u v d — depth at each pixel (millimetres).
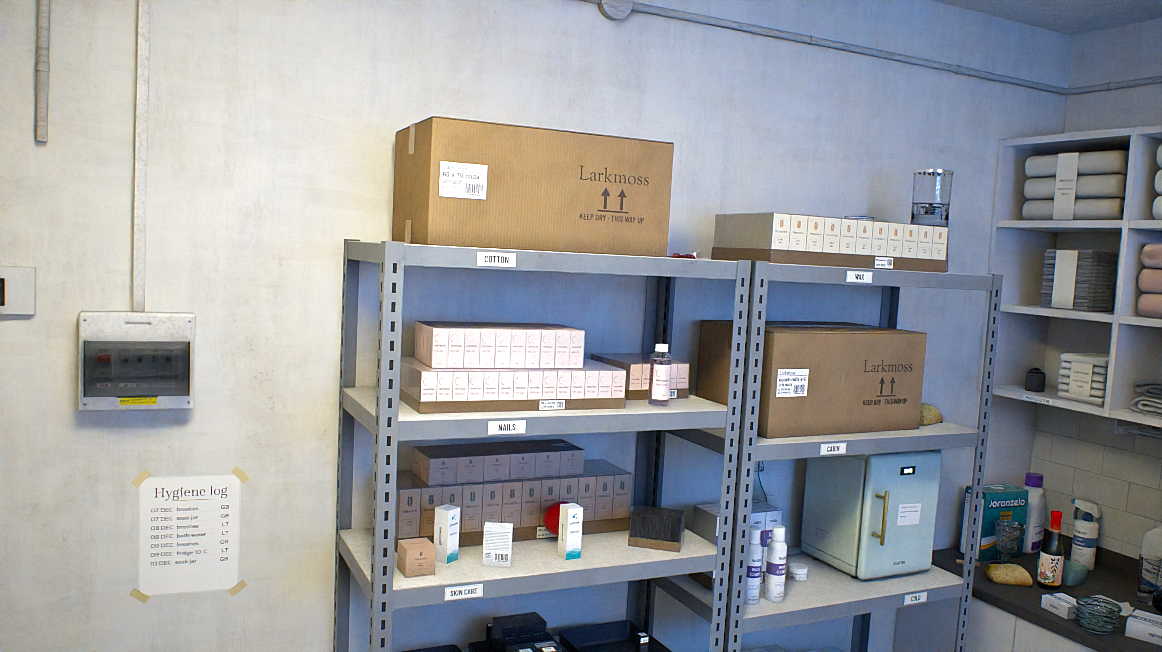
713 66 2508
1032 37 3031
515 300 2330
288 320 2095
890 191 2828
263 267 2060
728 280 2603
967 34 2902
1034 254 3110
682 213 2515
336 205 2115
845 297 2794
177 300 1989
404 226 2020
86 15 1855
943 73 2874
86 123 1876
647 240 2042
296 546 2156
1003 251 3042
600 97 2373
